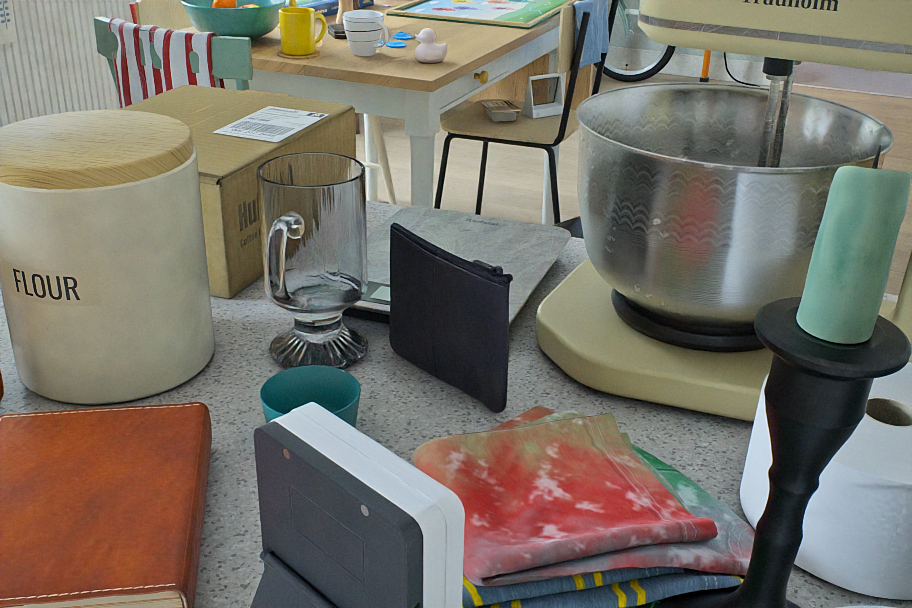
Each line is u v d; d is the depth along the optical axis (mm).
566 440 603
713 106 779
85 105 3775
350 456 403
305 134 884
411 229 898
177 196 644
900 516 496
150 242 636
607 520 539
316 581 425
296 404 653
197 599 508
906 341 388
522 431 603
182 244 659
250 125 889
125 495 526
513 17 2778
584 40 2668
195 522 518
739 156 788
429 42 2273
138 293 643
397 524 366
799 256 626
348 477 391
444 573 386
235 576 523
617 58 5571
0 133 657
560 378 713
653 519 541
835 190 365
